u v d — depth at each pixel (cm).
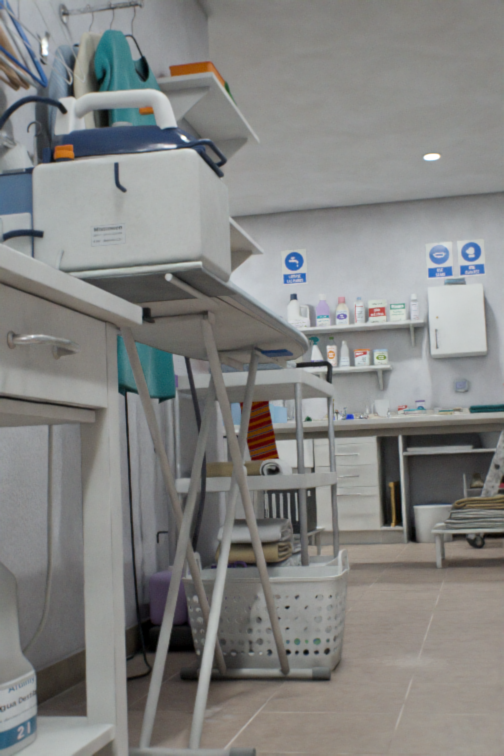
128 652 311.4
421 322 762.9
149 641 318.4
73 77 270.0
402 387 785.6
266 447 432.1
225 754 191.6
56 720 147.4
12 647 130.7
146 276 163.5
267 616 275.0
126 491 320.7
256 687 260.1
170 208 162.8
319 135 631.8
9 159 232.6
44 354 126.8
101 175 165.7
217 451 434.2
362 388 792.0
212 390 261.5
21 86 246.5
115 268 165.4
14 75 247.6
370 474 727.6
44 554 258.7
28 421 137.9
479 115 606.9
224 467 384.4
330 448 423.6
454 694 243.4
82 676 275.6
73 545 277.2
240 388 363.4
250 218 821.4
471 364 775.8
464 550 644.1
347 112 592.9
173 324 221.3
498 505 539.9
